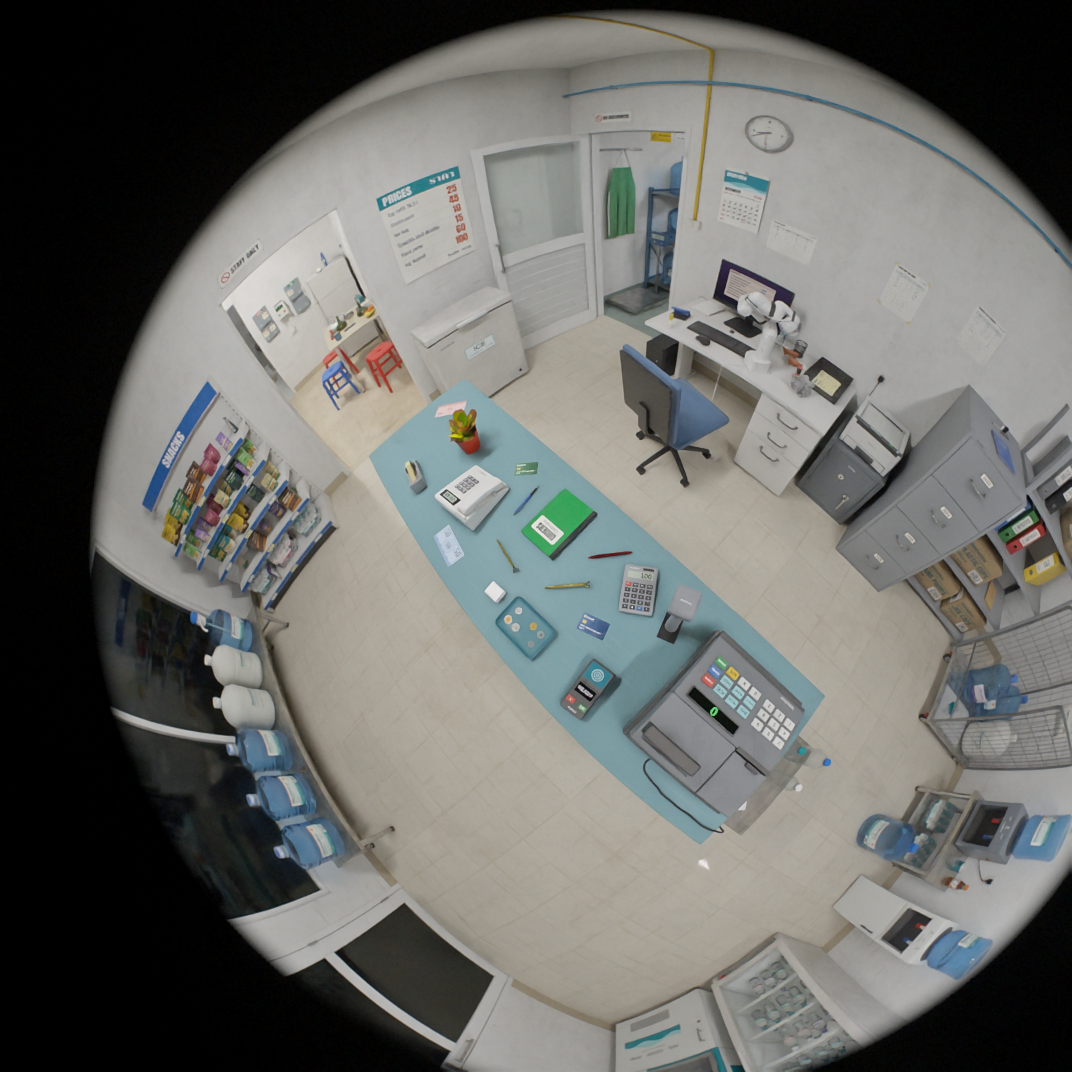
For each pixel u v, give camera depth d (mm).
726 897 1242
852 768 1529
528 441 1220
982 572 1321
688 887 1287
